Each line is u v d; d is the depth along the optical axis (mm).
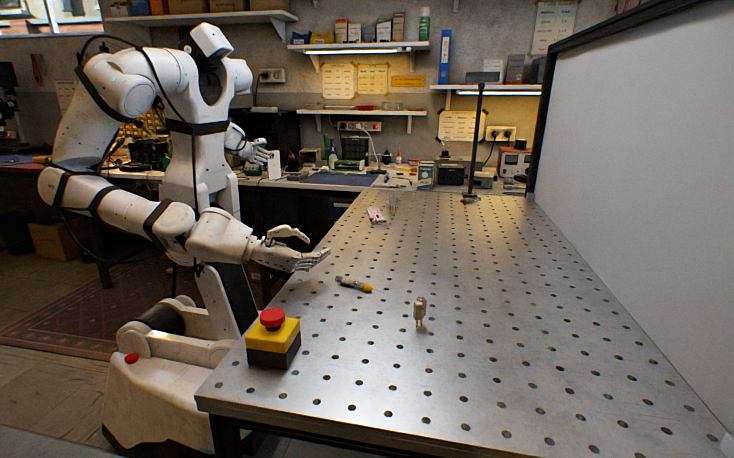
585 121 1074
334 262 991
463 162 2053
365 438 515
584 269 955
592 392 563
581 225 1045
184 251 816
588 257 982
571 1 1950
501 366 616
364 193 1668
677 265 625
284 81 2400
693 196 599
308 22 2274
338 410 530
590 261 967
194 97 947
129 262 838
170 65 858
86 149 827
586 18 1963
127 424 1208
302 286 868
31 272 2708
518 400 548
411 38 2178
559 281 894
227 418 578
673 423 510
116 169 2217
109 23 2561
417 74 2234
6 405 1560
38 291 2451
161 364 1228
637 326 722
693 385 567
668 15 706
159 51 849
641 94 781
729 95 540
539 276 918
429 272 937
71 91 2799
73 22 6157
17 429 1450
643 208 740
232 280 1188
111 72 772
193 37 921
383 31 2158
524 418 518
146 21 2297
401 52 2214
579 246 1047
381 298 818
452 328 715
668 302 641
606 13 1938
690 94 626
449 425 507
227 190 1168
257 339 596
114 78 770
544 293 840
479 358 634
